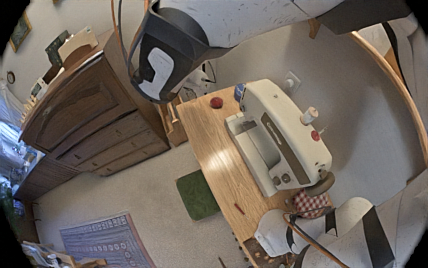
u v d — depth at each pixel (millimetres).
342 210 155
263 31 76
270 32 463
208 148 560
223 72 1133
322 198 444
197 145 564
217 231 987
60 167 708
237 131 530
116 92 496
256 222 423
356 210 123
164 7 56
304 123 285
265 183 439
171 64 102
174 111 1134
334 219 154
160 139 1060
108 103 512
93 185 1056
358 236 56
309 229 204
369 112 216
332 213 175
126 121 685
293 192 475
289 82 485
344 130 335
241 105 432
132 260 722
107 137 687
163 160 1278
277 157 484
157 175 1204
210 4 53
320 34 267
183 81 247
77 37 220
